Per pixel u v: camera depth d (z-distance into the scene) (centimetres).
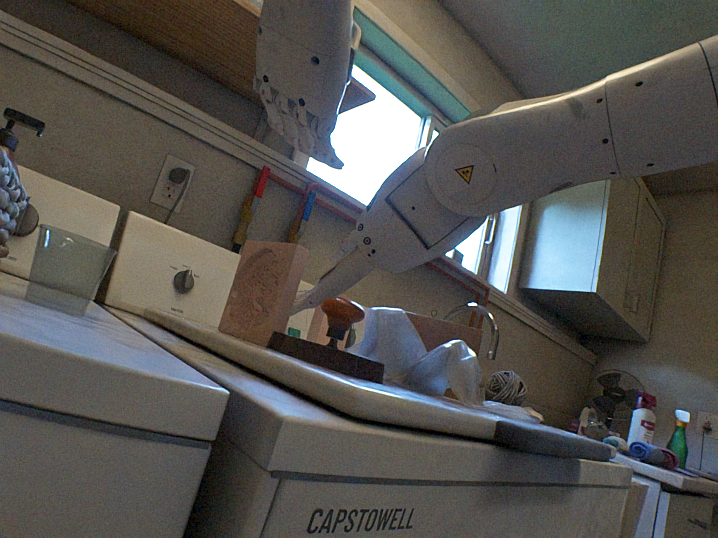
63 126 79.6
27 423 17.5
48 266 63.0
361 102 94.3
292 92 28.6
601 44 138.6
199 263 78.5
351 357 36.6
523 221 179.5
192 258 78.0
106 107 83.4
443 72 147.7
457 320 141.9
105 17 89.4
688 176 187.9
